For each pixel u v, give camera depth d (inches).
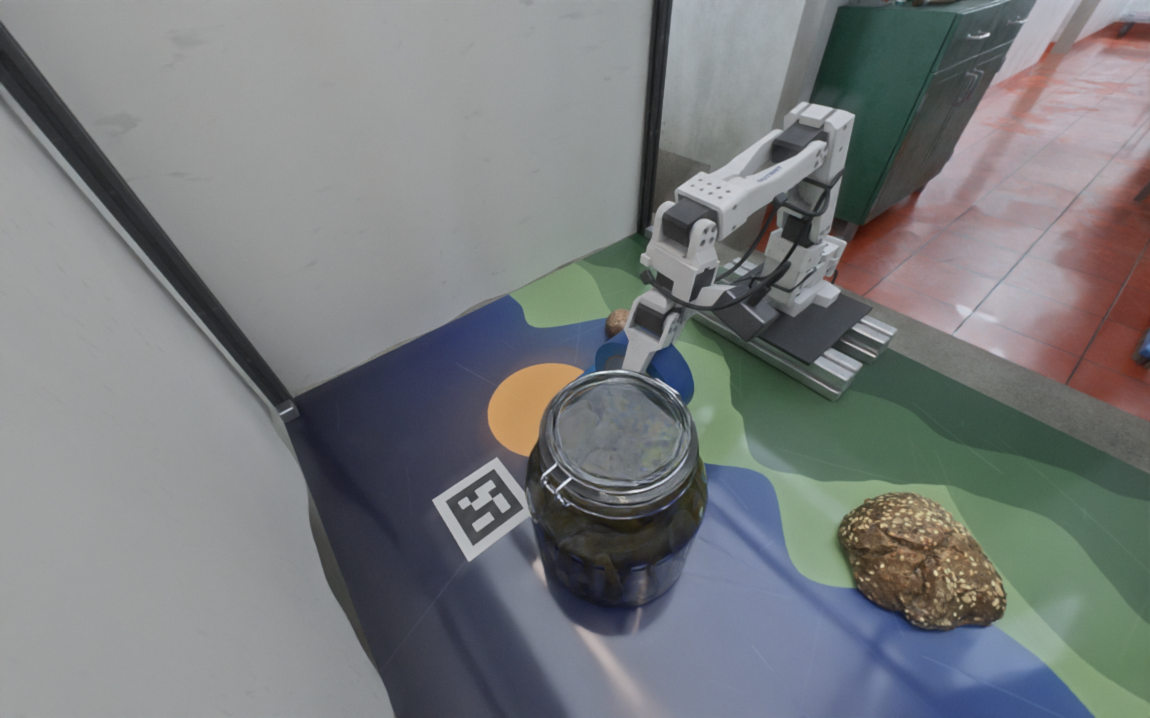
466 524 16.50
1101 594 13.89
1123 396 53.45
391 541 16.16
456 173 21.51
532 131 22.60
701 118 75.29
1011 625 13.39
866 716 11.99
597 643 13.52
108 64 12.73
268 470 15.15
